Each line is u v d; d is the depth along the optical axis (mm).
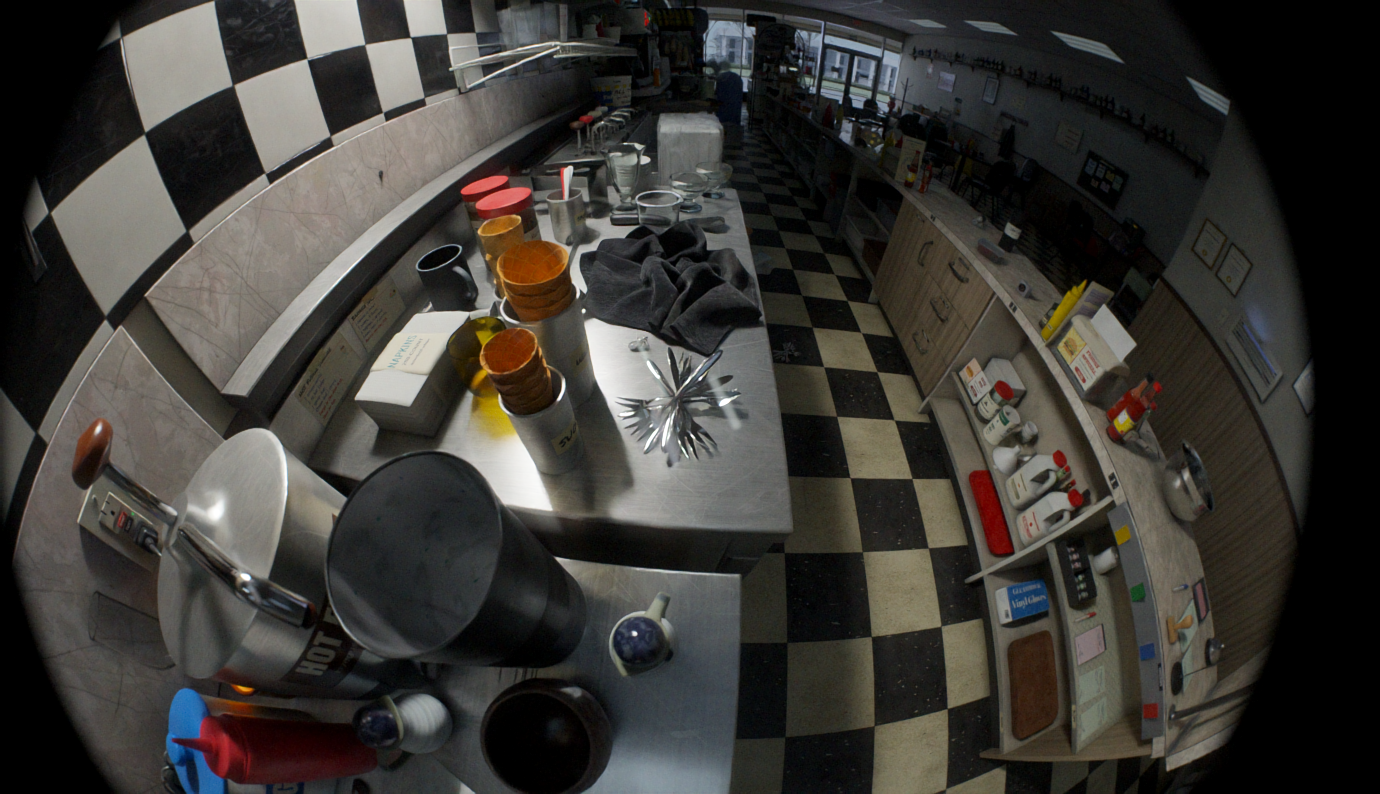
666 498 364
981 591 971
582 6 954
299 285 367
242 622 99
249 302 287
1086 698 361
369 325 501
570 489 372
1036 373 1017
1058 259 3058
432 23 433
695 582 312
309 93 268
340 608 119
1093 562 592
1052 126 2667
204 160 158
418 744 176
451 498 206
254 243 274
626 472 383
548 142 1173
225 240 228
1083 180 2462
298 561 145
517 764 182
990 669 792
